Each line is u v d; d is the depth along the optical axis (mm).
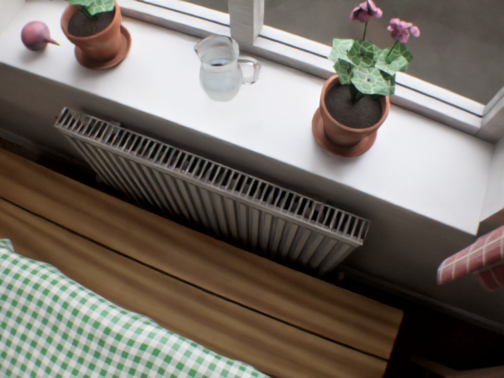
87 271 1299
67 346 951
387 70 705
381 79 701
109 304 999
